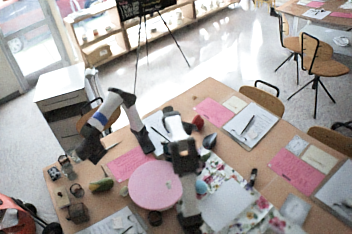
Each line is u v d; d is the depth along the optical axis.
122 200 1.056
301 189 0.771
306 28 2.653
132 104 1.102
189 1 3.931
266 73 2.556
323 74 1.575
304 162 0.858
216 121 1.301
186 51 3.536
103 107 1.032
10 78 3.618
